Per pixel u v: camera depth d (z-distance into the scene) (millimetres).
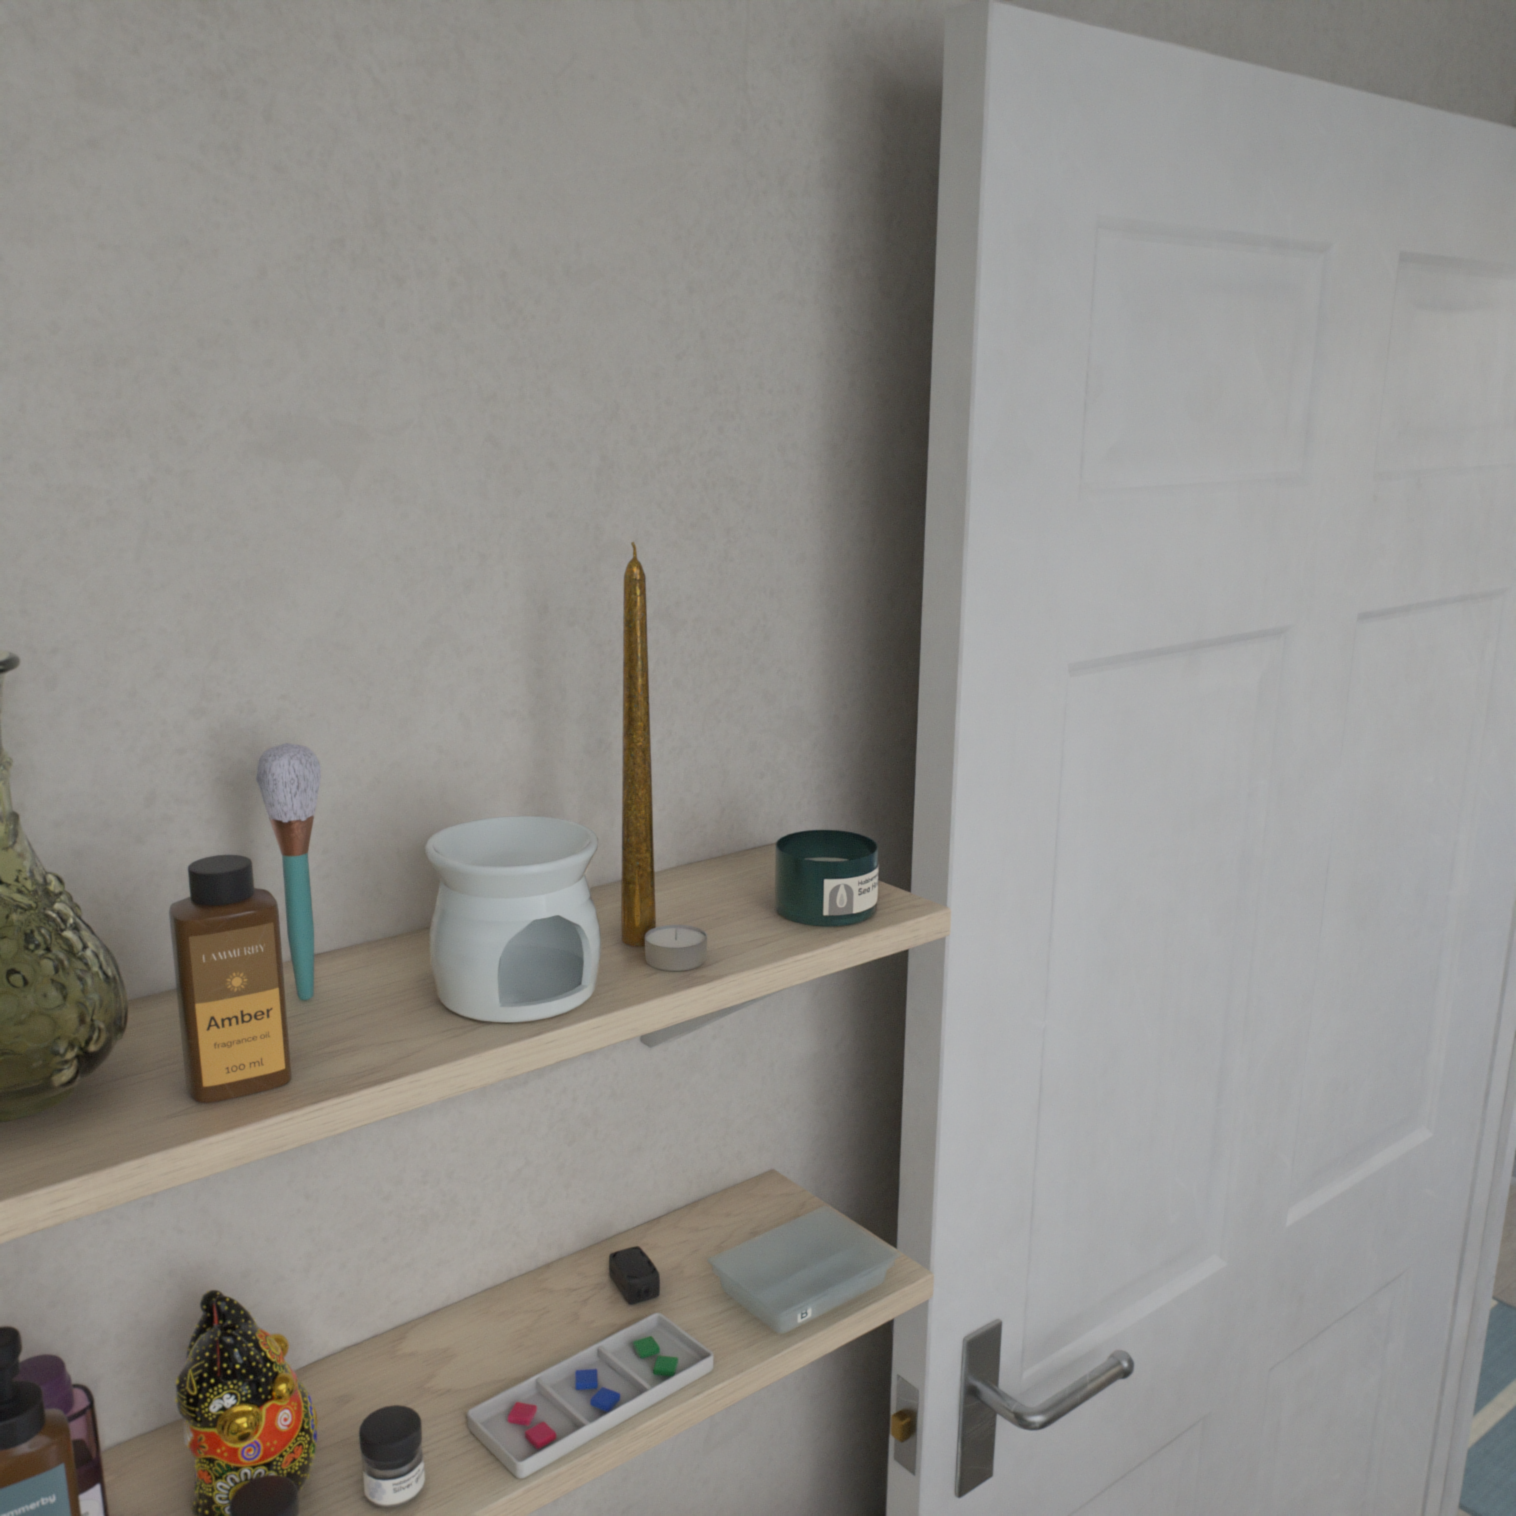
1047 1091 1155
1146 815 1153
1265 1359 1484
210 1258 885
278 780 769
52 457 738
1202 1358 1398
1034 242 939
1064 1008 1143
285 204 785
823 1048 1191
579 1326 982
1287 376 1151
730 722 1057
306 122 783
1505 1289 2954
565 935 862
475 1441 875
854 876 931
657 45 907
